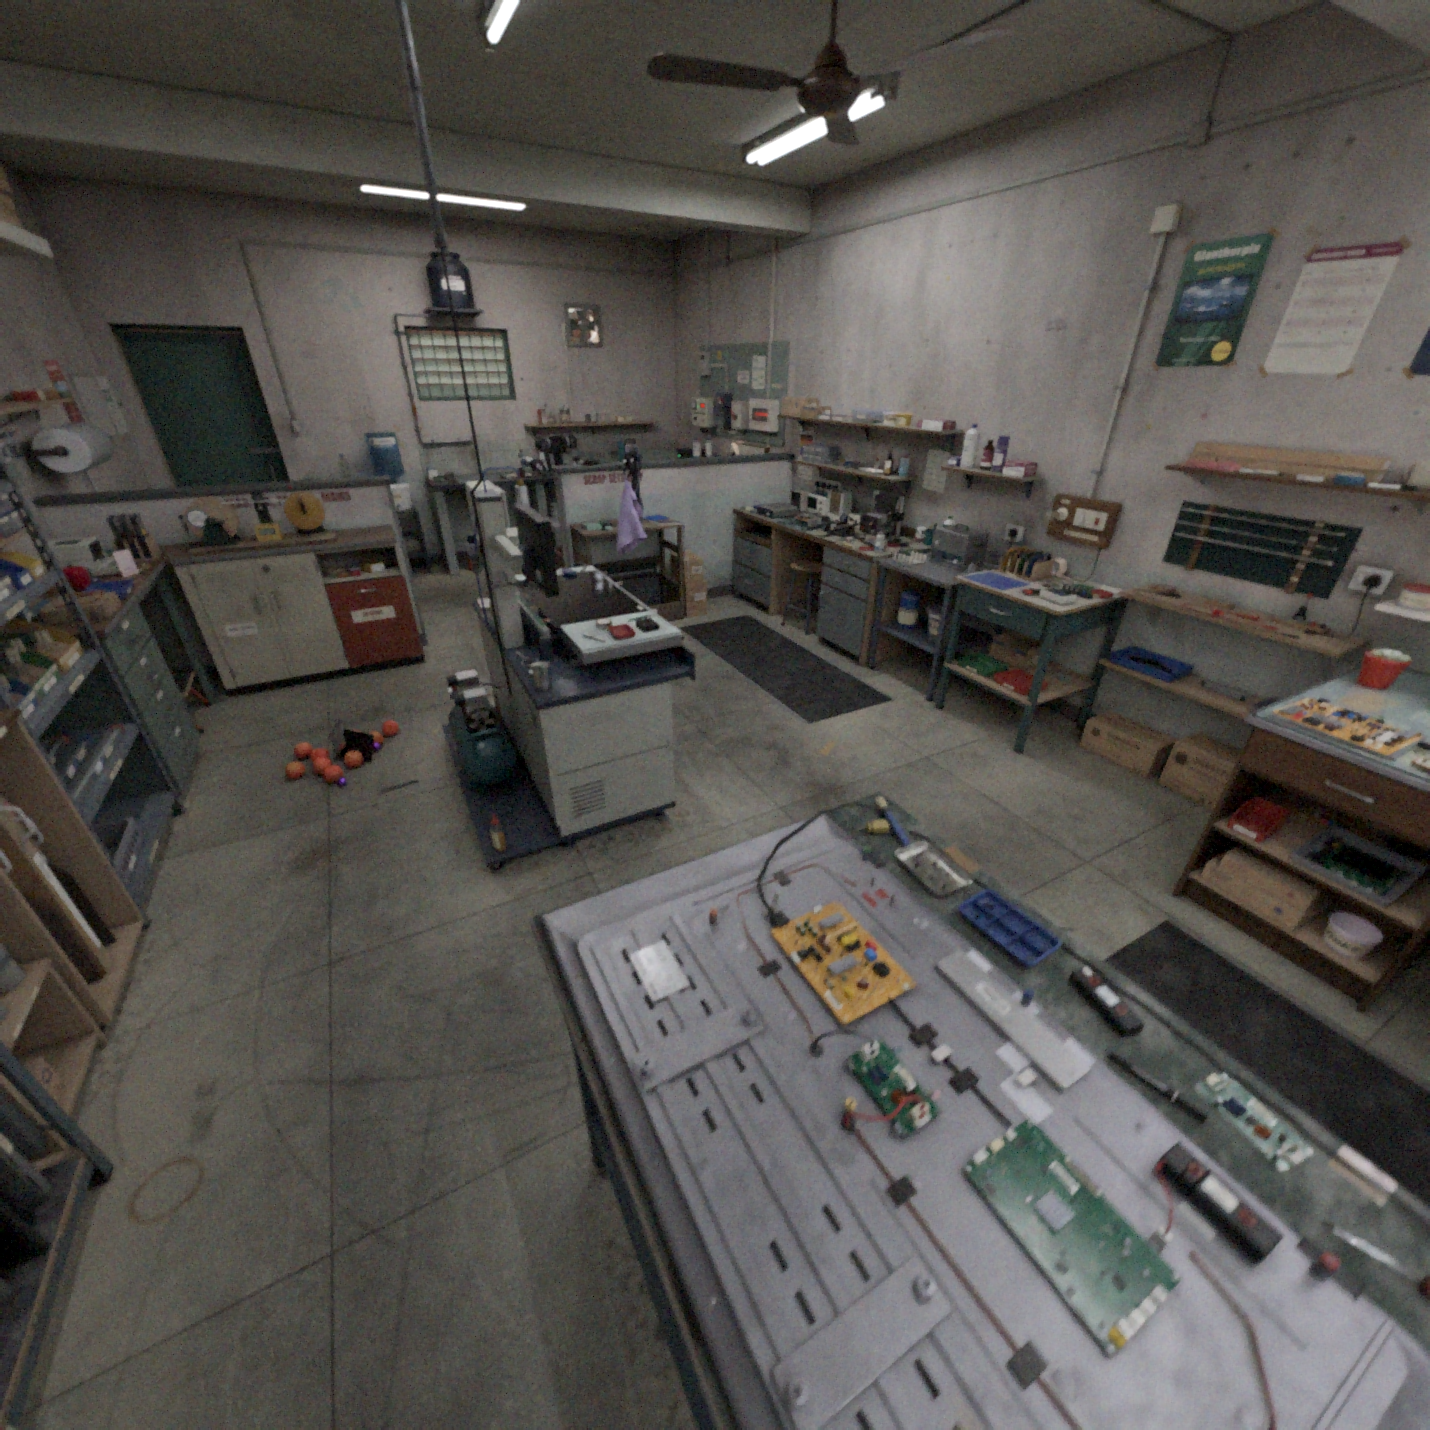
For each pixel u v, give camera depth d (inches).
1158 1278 28.98
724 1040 39.21
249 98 119.34
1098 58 101.81
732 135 136.24
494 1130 65.42
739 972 43.98
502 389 245.30
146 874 92.64
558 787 96.24
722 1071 37.62
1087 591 123.55
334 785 119.37
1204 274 103.78
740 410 225.24
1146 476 118.47
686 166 157.09
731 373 230.72
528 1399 48.34
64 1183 56.41
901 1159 33.60
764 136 135.52
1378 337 88.43
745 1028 39.93
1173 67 101.13
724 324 228.71
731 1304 28.36
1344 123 86.56
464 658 172.28
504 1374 49.54
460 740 111.81
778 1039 39.50
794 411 193.65
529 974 82.34
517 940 87.24
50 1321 52.10
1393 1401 25.80
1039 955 47.38
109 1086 69.15
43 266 166.54
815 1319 27.89
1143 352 114.15
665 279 251.07
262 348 202.97
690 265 239.40
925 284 150.86
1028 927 49.82
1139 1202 31.93
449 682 111.04
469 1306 53.12
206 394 206.40
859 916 48.59
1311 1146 35.99
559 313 238.55
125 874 89.61
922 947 46.01
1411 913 73.81
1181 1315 28.10
